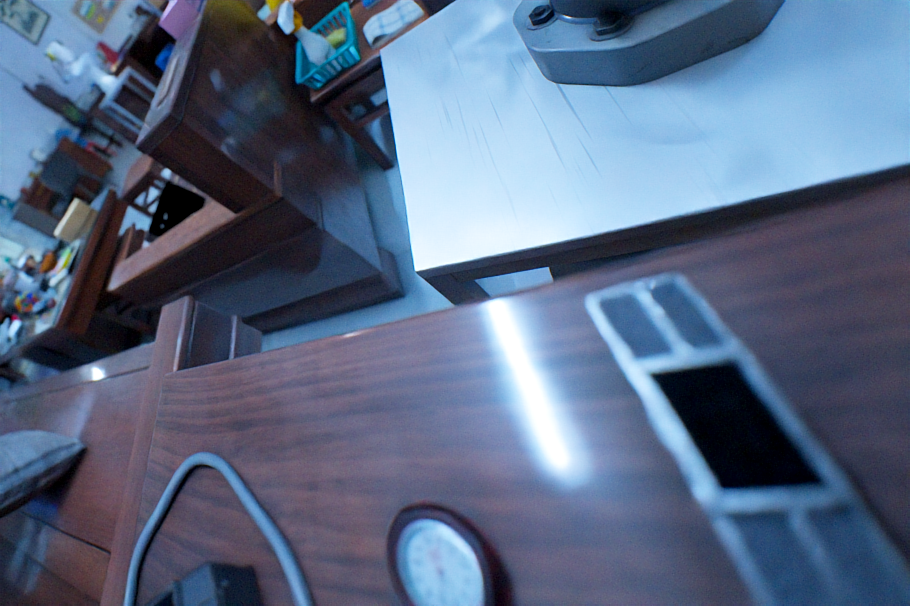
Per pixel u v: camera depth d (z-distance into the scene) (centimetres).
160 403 31.4
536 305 14.6
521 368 14.0
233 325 81.6
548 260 28.2
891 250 8.3
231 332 80.9
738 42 22.4
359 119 105.2
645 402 11.0
